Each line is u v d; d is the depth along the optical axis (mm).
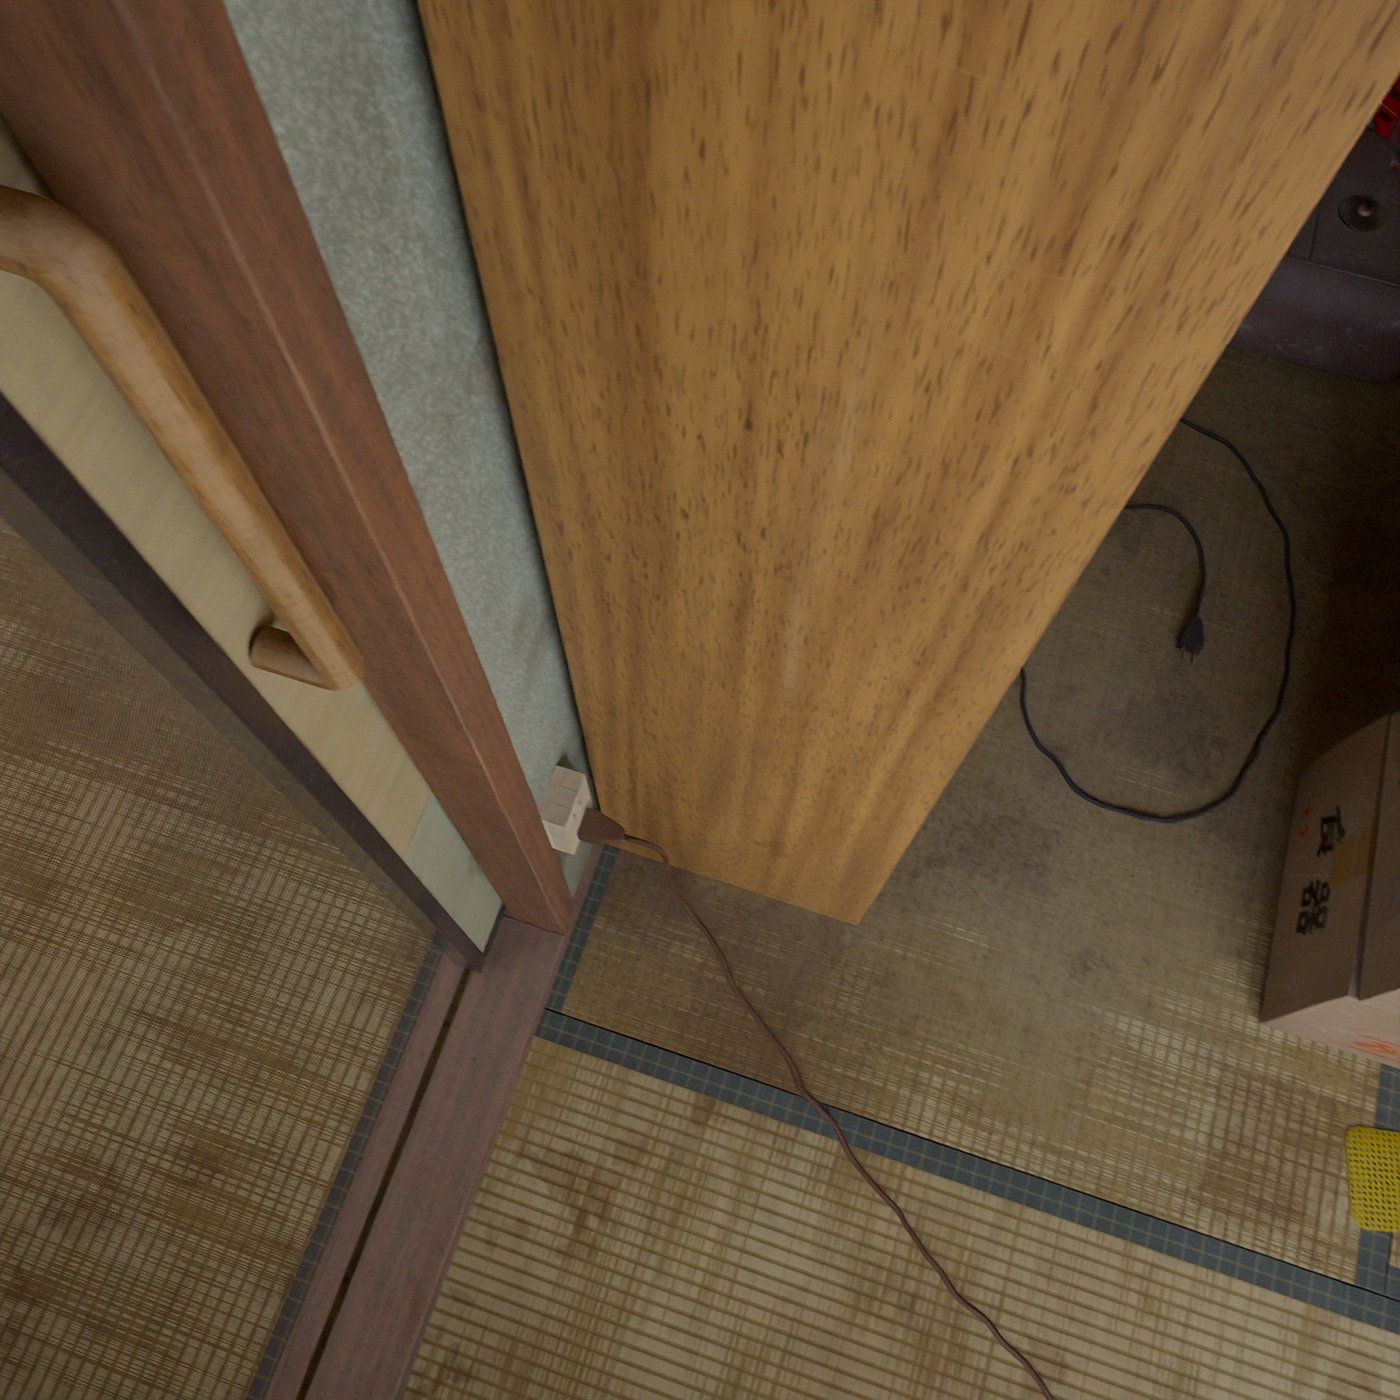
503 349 578
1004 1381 1216
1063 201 400
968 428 520
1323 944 1231
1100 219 401
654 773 1104
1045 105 370
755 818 1129
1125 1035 1336
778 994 1350
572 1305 1239
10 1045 1327
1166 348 443
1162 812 1425
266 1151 1290
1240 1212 1272
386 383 517
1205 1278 1250
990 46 359
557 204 477
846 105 393
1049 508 553
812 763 950
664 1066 1322
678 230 469
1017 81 366
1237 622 1512
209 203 356
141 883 1391
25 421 411
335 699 743
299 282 414
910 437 539
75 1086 1312
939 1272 1246
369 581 585
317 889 1389
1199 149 367
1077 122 372
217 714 631
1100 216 400
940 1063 1324
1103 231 405
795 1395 1211
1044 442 513
